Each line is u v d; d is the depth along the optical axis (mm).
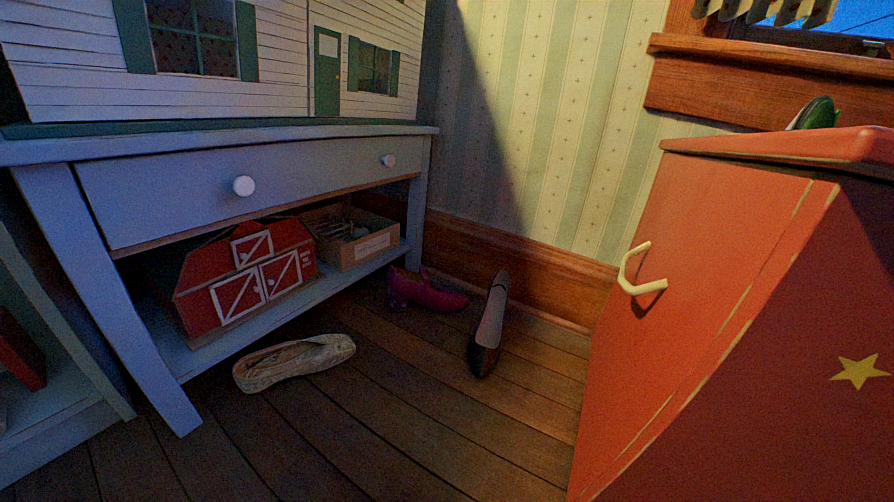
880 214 87
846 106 327
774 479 143
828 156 92
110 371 353
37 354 318
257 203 384
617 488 218
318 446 393
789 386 126
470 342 613
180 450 339
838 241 99
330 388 496
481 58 642
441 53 687
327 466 368
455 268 883
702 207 235
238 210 361
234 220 366
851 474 117
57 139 181
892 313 93
